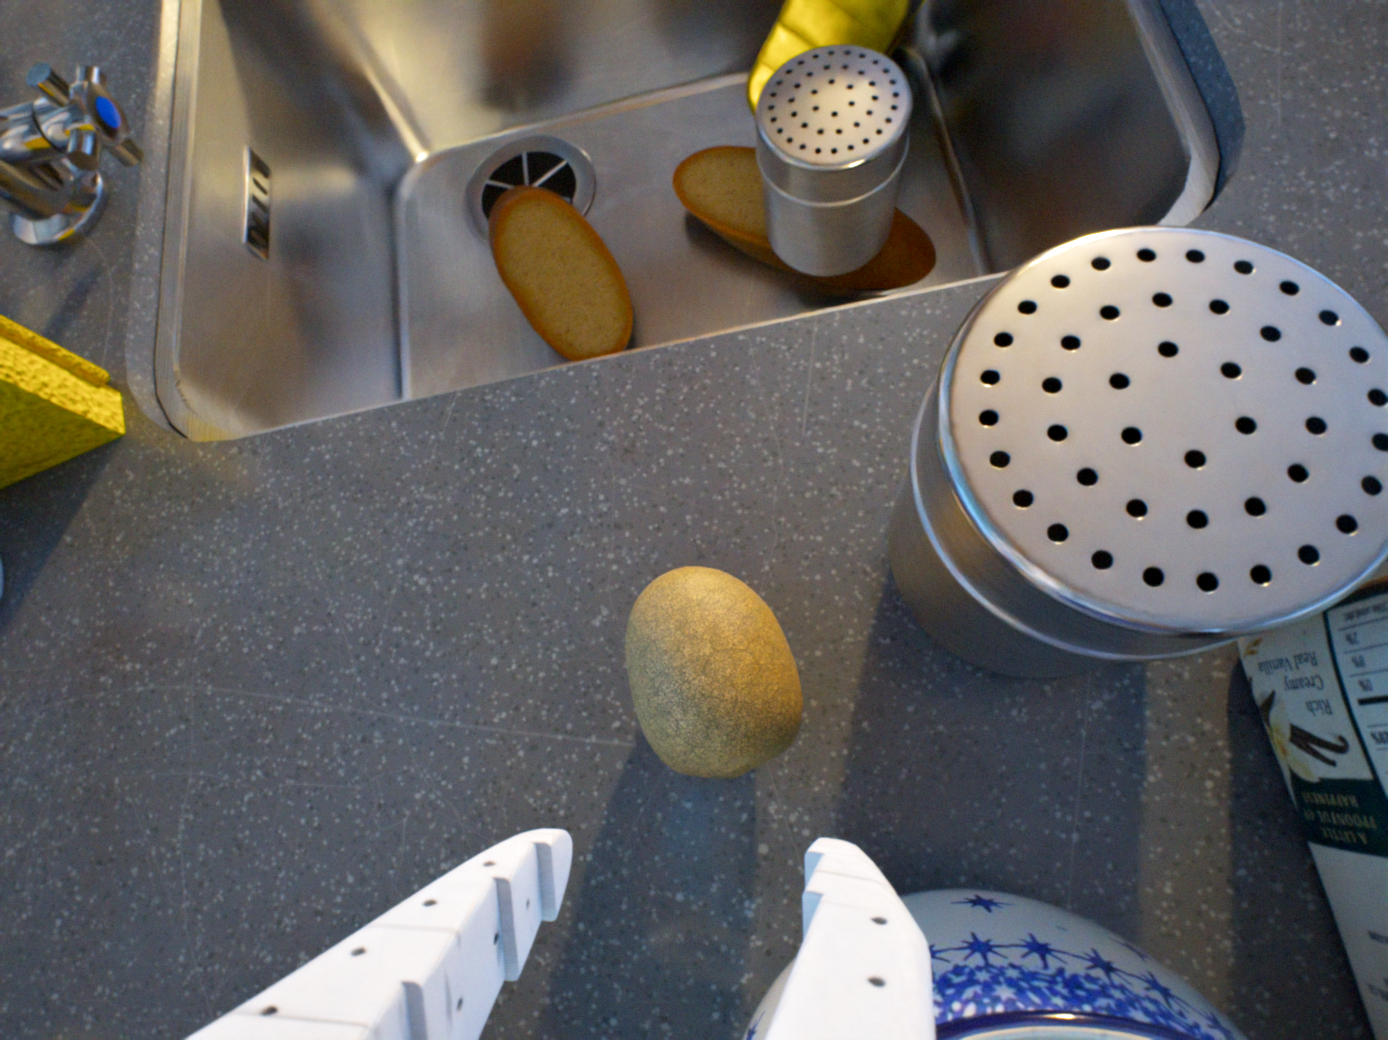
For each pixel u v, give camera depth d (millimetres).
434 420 245
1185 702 185
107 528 258
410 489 240
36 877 228
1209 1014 114
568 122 501
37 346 247
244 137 359
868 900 85
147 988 213
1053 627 125
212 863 219
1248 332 113
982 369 121
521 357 460
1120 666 190
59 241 295
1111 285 120
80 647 247
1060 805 184
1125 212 280
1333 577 104
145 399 278
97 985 216
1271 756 179
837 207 352
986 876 183
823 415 222
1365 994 160
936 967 117
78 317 287
